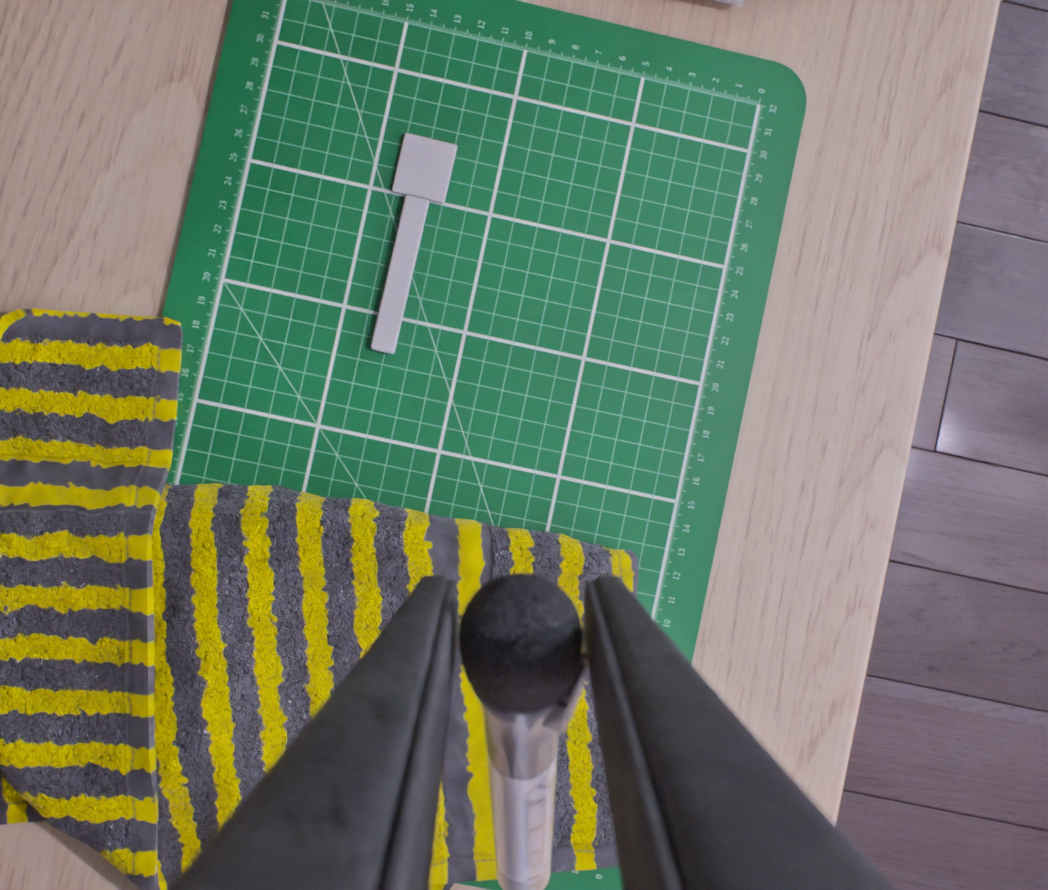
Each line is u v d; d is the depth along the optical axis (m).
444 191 0.459
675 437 0.465
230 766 0.432
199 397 0.453
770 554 0.470
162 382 0.448
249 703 0.434
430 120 0.461
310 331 0.456
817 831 0.076
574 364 0.463
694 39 0.473
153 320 0.448
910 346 0.476
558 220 0.464
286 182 0.457
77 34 0.456
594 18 0.470
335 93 0.459
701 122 0.469
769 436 0.471
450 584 0.141
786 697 0.469
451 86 0.462
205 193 0.455
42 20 0.455
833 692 0.470
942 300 1.241
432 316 0.460
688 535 0.464
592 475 0.462
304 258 0.457
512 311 0.462
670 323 0.466
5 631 0.432
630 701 0.103
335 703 0.099
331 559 0.430
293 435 0.455
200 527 0.429
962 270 1.243
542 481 0.461
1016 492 1.242
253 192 0.456
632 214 0.466
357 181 0.459
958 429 1.240
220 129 0.456
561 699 0.134
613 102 0.467
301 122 0.458
